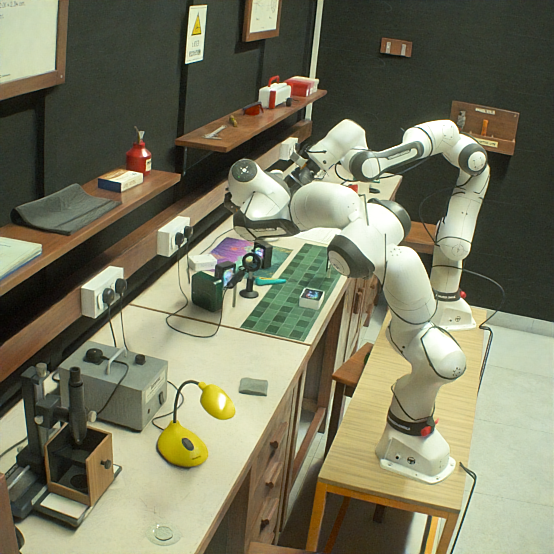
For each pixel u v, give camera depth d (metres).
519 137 4.061
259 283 2.676
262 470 2.058
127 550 1.405
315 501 1.842
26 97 1.658
